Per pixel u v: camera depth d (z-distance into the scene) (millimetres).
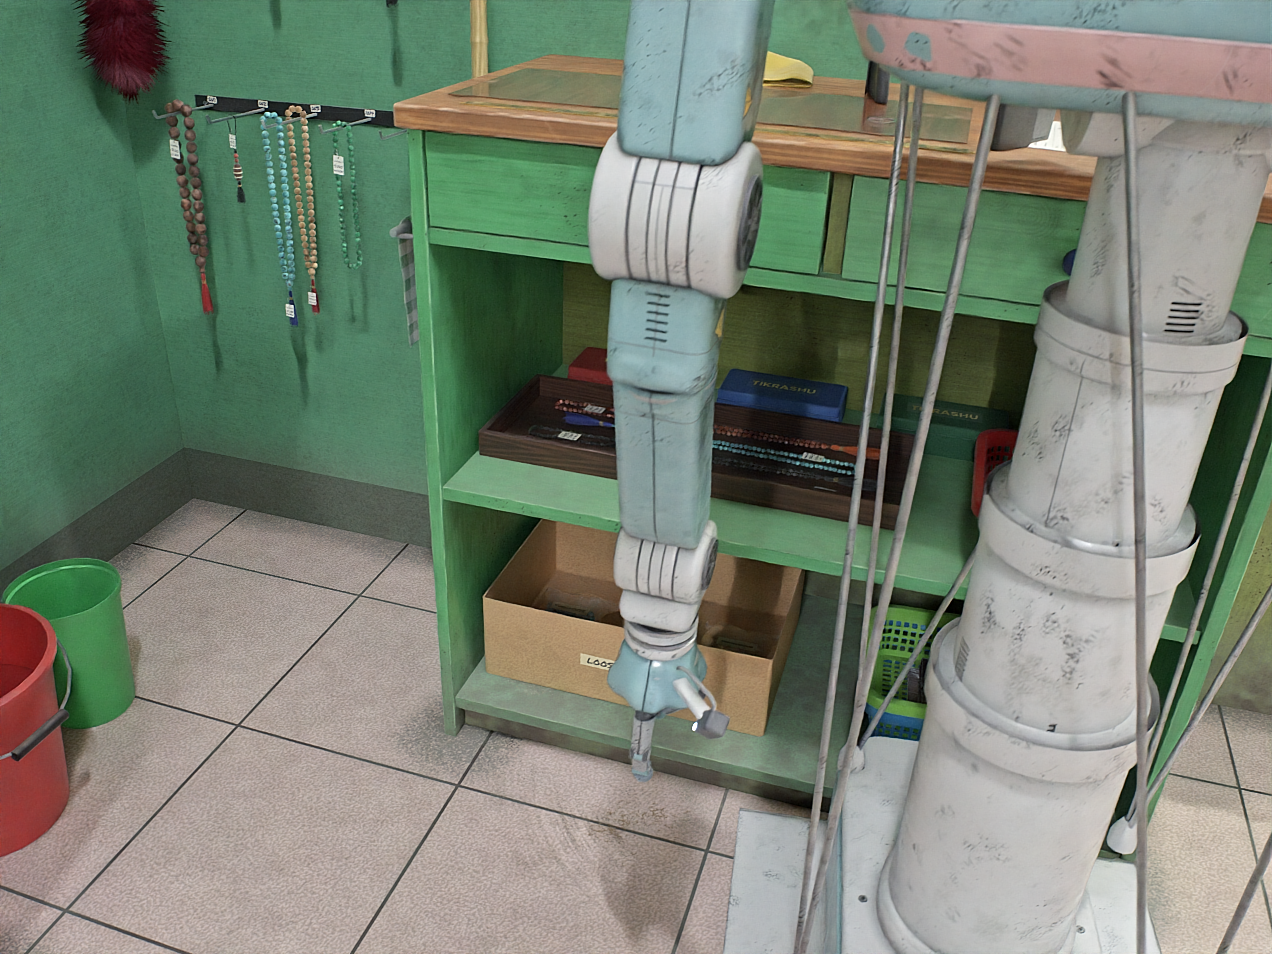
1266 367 1039
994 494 756
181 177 1615
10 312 1547
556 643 1446
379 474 1876
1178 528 724
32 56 1499
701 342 655
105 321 1736
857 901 977
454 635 1425
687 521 762
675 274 630
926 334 1465
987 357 1455
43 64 1520
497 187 1104
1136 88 513
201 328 1847
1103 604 710
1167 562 695
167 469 1952
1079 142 614
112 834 1314
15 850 1277
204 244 1655
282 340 1807
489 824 1358
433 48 1497
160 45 1621
